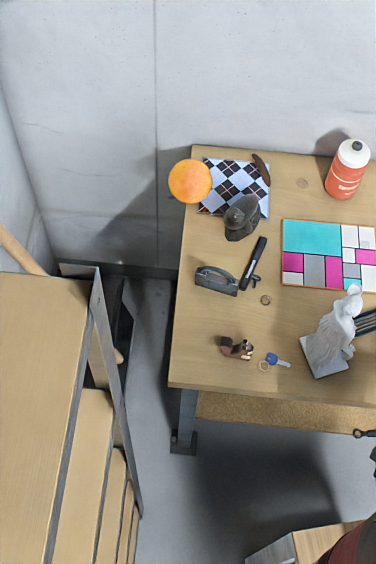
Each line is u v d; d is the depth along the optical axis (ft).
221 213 5.147
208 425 6.982
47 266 7.392
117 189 6.292
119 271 7.832
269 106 5.048
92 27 4.551
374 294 4.799
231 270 4.895
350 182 5.012
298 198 5.245
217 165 5.396
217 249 4.990
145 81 4.959
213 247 4.999
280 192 5.275
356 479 6.701
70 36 4.647
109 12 4.419
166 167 5.891
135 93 5.088
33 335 1.904
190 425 6.001
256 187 5.283
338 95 4.863
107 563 3.795
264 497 6.603
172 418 7.018
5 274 2.009
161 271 7.714
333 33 4.364
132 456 4.240
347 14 4.218
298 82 4.792
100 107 5.277
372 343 4.597
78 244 7.355
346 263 4.922
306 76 4.731
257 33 4.436
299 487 6.656
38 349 1.882
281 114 5.112
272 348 4.571
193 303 4.749
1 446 1.737
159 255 7.371
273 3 4.207
